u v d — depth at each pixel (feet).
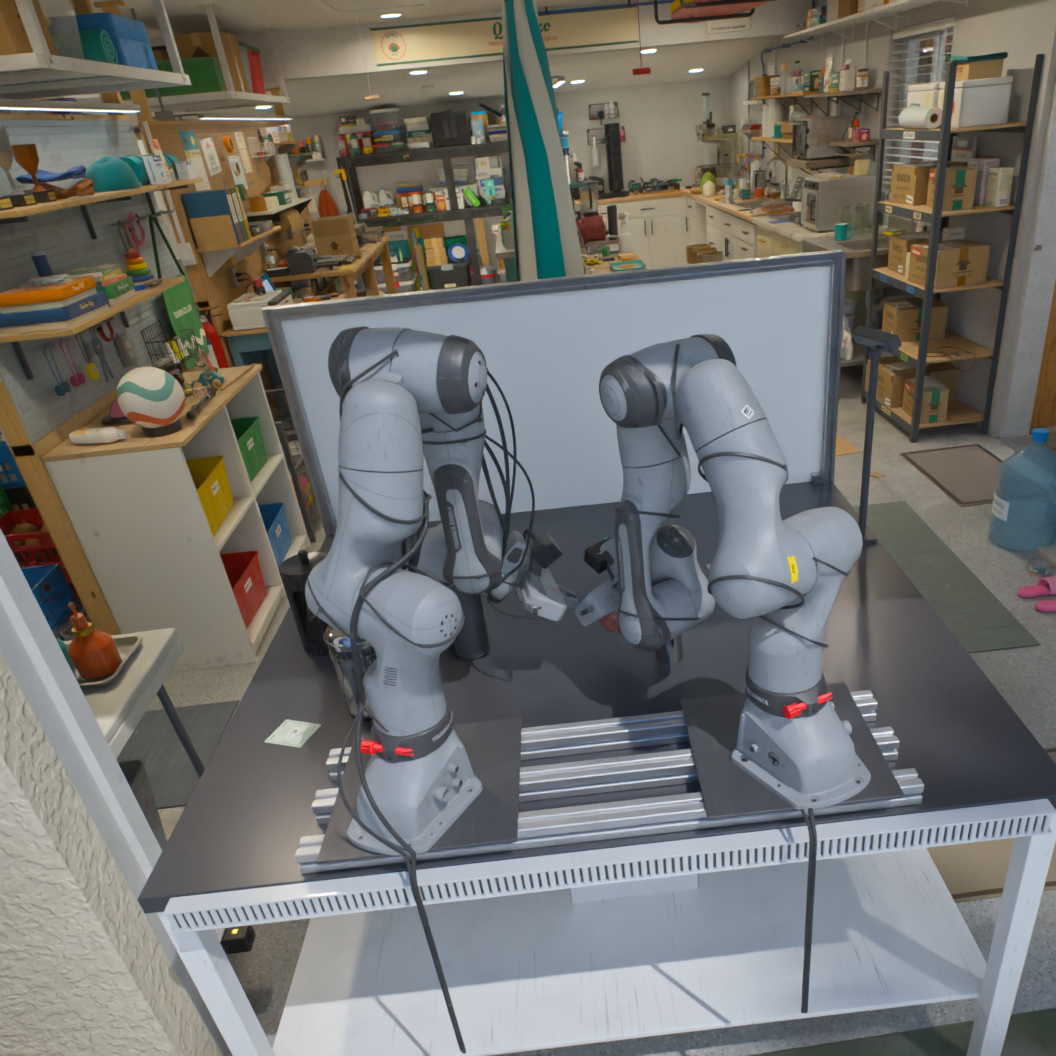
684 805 4.182
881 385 16.726
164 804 8.606
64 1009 4.898
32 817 4.183
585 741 4.741
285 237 22.859
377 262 31.389
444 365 3.634
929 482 13.983
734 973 5.561
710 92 30.712
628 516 4.440
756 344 7.195
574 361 7.157
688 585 4.707
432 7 18.802
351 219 22.008
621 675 5.421
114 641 6.574
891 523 12.752
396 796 4.028
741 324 7.101
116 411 10.307
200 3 15.457
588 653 5.674
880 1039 5.885
